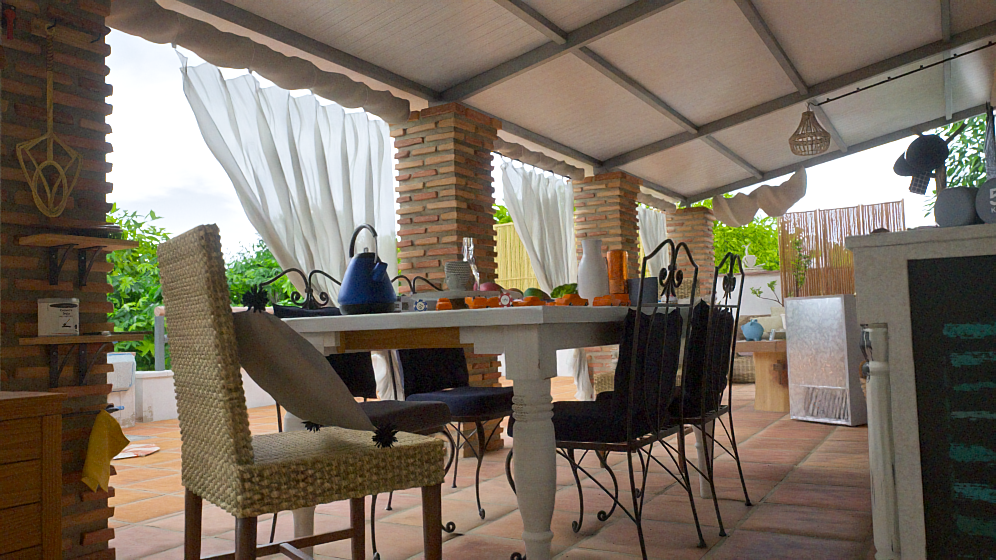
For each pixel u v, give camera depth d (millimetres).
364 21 3636
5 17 2236
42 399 1783
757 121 6477
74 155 2383
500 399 2957
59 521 1811
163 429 6038
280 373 1589
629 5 3987
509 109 5100
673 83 5225
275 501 1499
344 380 2707
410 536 2653
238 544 1473
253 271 11913
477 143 4521
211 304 1488
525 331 1838
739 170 8077
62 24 2429
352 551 2048
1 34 2255
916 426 1524
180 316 1682
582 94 5094
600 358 6473
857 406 4859
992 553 1460
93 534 2397
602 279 2507
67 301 2237
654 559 2302
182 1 3111
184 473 1789
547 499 1825
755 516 2760
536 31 4082
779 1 4305
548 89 4895
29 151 2302
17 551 1734
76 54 2462
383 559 2397
